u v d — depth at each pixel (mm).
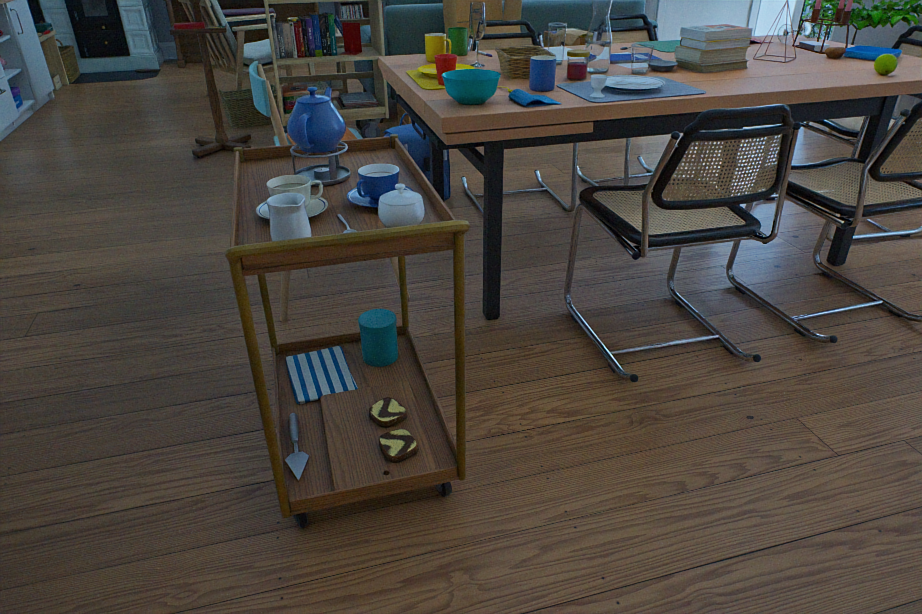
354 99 4170
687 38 2322
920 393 1924
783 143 1676
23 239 2946
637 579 1383
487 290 2239
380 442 1554
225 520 1530
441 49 2504
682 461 1687
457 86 1850
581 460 1693
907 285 2502
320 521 1525
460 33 2598
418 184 1495
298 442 1611
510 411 1868
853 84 2112
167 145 4226
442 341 2188
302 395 1756
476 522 1519
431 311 2361
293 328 2267
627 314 2331
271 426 1293
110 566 1422
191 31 3643
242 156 1645
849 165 2322
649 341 2178
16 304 2430
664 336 2204
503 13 4486
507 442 1755
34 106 5054
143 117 4870
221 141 4081
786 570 1399
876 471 1651
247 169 1599
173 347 2170
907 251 2763
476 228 3012
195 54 6841
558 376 2012
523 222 3069
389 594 1356
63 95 5553
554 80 2056
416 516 1536
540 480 1633
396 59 2590
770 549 1447
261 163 1639
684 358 2090
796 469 1659
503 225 3040
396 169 1383
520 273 2615
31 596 1359
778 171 1740
